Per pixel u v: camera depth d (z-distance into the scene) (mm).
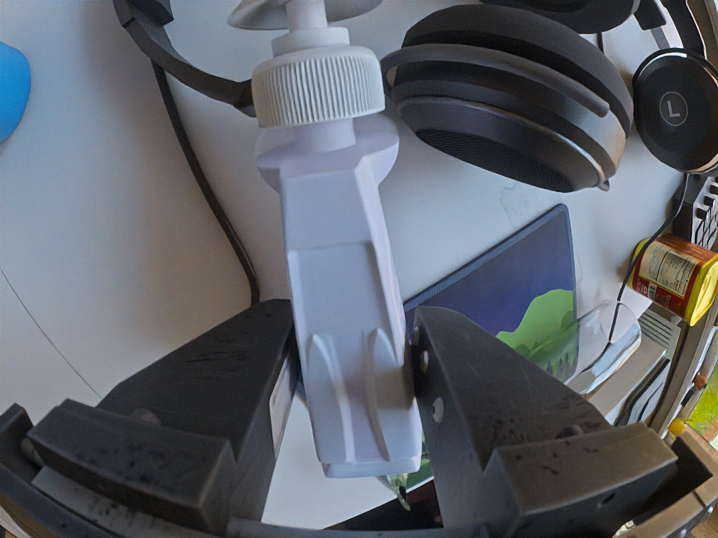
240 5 51
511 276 192
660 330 1068
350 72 60
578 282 220
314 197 62
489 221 176
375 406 90
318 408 90
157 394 56
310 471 217
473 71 71
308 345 79
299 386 179
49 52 82
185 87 113
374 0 62
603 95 64
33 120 92
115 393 53
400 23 125
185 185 129
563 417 54
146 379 60
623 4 69
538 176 102
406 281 176
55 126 98
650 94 148
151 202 127
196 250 140
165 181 125
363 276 72
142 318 144
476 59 64
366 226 65
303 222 64
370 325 78
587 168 79
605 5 77
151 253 135
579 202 192
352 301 74
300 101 62
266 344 81
